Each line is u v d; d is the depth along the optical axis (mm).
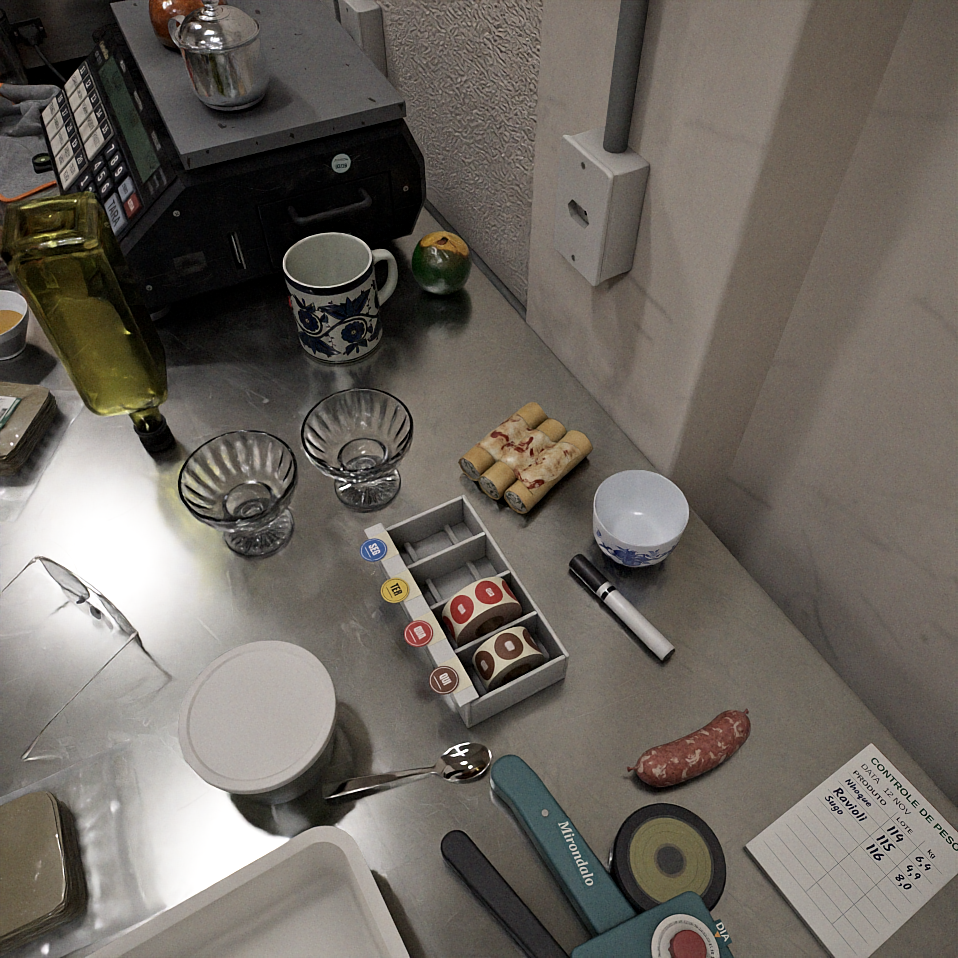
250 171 906
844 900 606
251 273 1006
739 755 680
